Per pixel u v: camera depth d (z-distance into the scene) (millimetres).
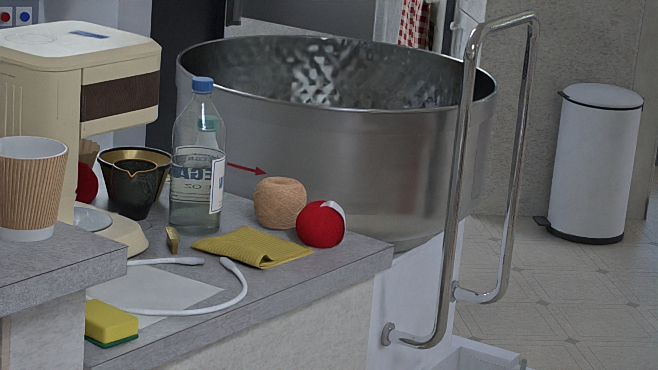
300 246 2350
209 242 2306
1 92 2079
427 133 3426
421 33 5956
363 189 3409
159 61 2199
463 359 4066
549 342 4468
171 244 2289
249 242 2353
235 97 3412
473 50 3357
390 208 3443
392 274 3602
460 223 3918
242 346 2161
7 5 3742
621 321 4683
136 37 2203
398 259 3614
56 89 2038
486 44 5425
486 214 5629
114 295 2106
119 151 2568
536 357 4349
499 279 3873
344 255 2348
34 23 3786
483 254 5188
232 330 2107
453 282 3950
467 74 3371
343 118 3347
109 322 1936
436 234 3800
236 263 2273
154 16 3975
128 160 2444
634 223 5678
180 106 3630
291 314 2246
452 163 3442
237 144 3444
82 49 2094
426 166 3453
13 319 1759
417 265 3725
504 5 5391
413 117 3386
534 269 5082
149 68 2178
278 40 4075
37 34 2162
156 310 2046
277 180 2458
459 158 3428
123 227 2253
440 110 3420
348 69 4132
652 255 5330
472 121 3515
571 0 5424
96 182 2469
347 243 2404
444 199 3522
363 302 2411
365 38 4047
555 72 5499
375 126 3362
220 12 4229
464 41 5676
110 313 1965
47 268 1731
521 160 3776
